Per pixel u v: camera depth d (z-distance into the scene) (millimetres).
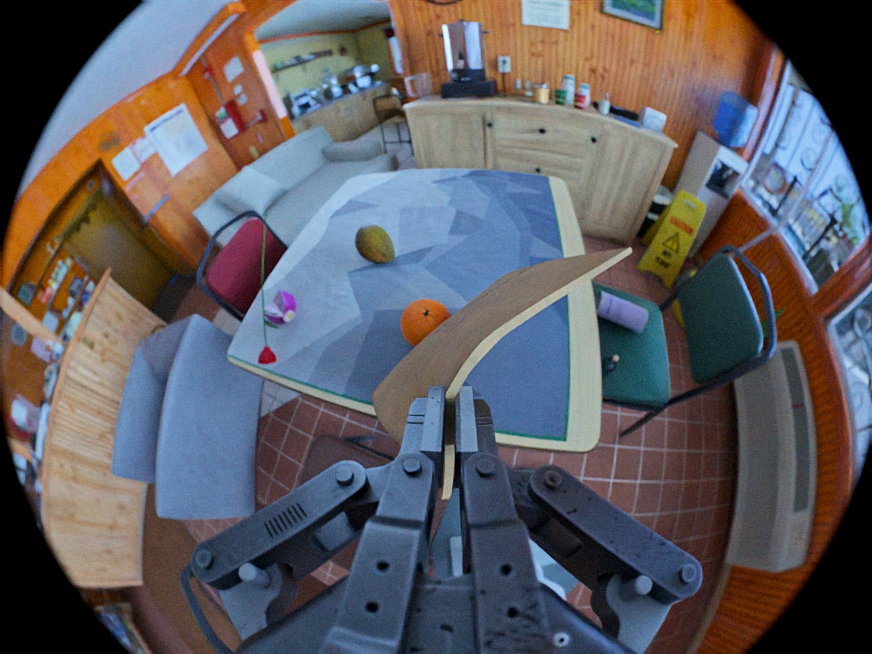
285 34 1314
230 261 620
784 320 410
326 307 454
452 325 175
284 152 1449
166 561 527
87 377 479
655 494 682
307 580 308
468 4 569
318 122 2484
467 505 50
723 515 462
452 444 96
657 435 816
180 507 327
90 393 492
